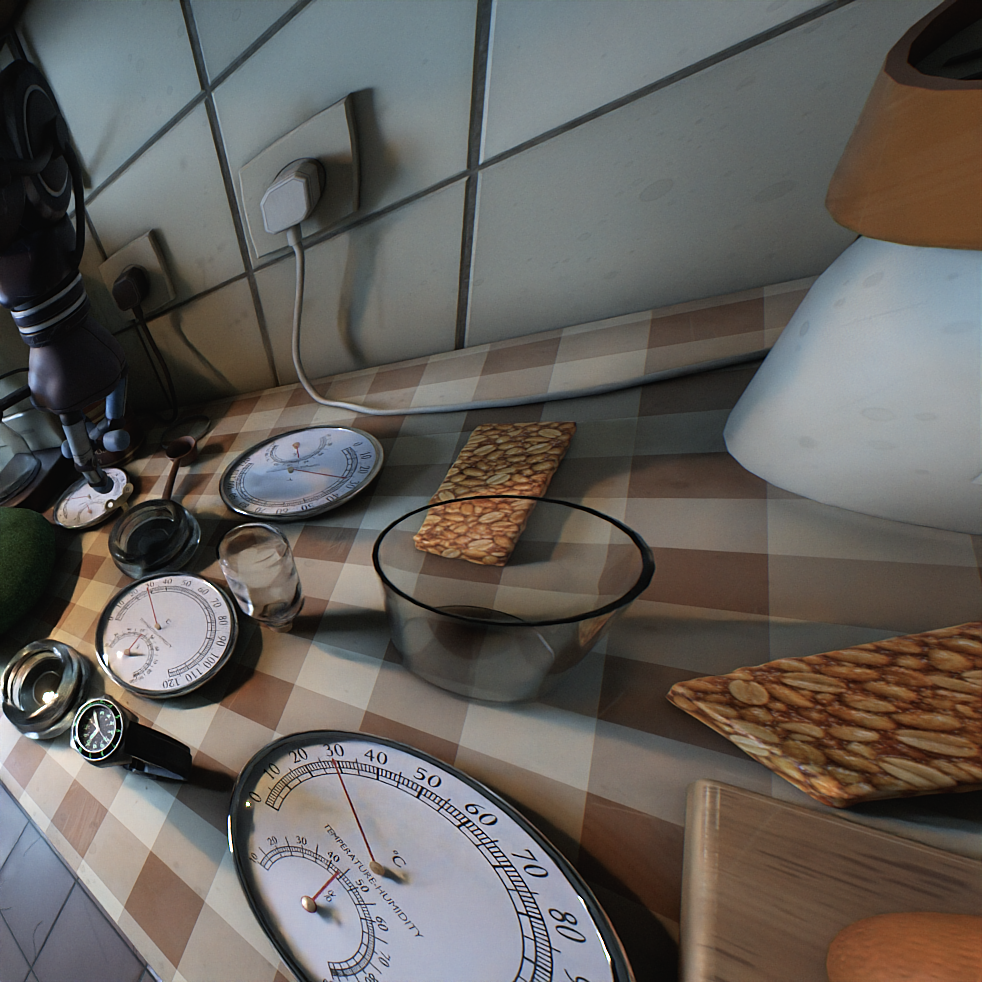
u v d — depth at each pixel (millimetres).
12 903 929
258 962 178
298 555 298
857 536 156
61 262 241
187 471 449
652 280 252
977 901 103
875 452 144
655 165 222
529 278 281
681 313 247
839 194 131
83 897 849
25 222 222
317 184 295
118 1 290
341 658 236
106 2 294
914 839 117
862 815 123
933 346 125
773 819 125
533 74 222
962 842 113
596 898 134
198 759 248
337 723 217
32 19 326
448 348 338
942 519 140
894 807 121
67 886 882
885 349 133
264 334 418
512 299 294
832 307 144
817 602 152
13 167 177
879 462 144
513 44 218
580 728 167
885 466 144
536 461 230
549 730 171
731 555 172
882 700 126
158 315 471
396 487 286
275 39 263
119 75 322
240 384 479
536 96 226
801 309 157
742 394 187
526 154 243
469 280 300
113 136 356
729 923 119
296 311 362
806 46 180
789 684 138
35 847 983
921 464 137
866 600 146
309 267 349
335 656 239
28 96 190
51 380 298
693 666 160
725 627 161
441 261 300
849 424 146
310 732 211
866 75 178
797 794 131
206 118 312
